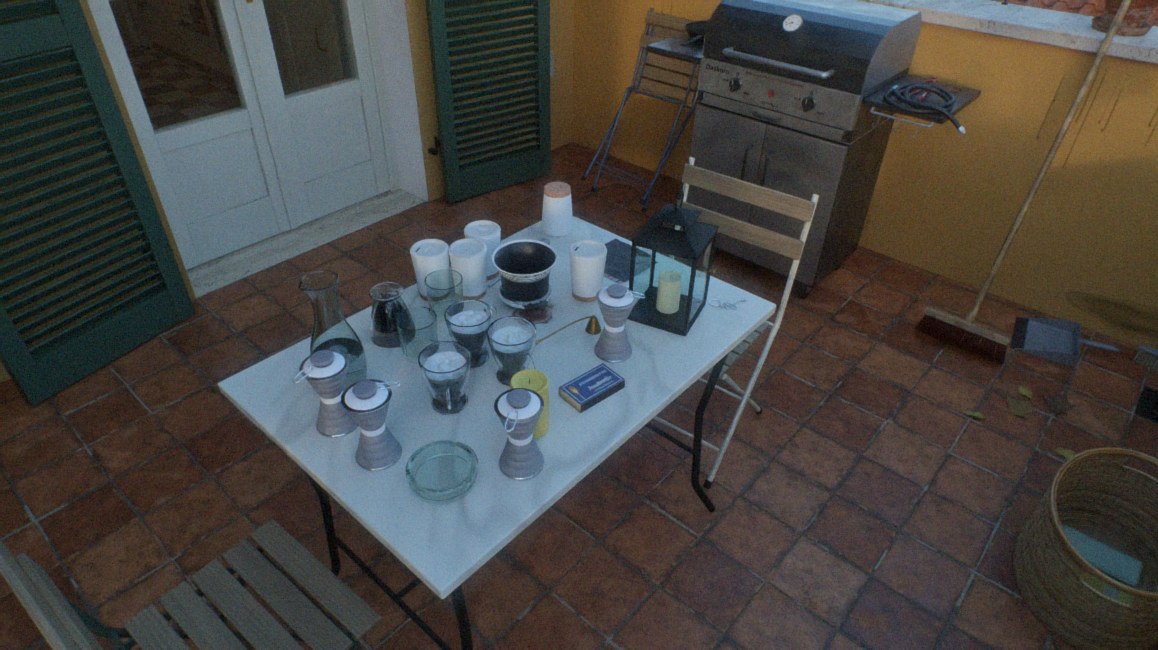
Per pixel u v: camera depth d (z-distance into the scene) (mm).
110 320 2519
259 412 1332
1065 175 2662
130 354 2621
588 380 1386
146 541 1970
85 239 2500
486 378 1419
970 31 2662
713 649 1747
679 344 1517
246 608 1321
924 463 2248
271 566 1393
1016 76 2627
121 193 2425
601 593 1863
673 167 3872
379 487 1192
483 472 1222
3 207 2122
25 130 2126
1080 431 2374
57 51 2120
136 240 2535
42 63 2112
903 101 2360
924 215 3078
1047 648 1762
